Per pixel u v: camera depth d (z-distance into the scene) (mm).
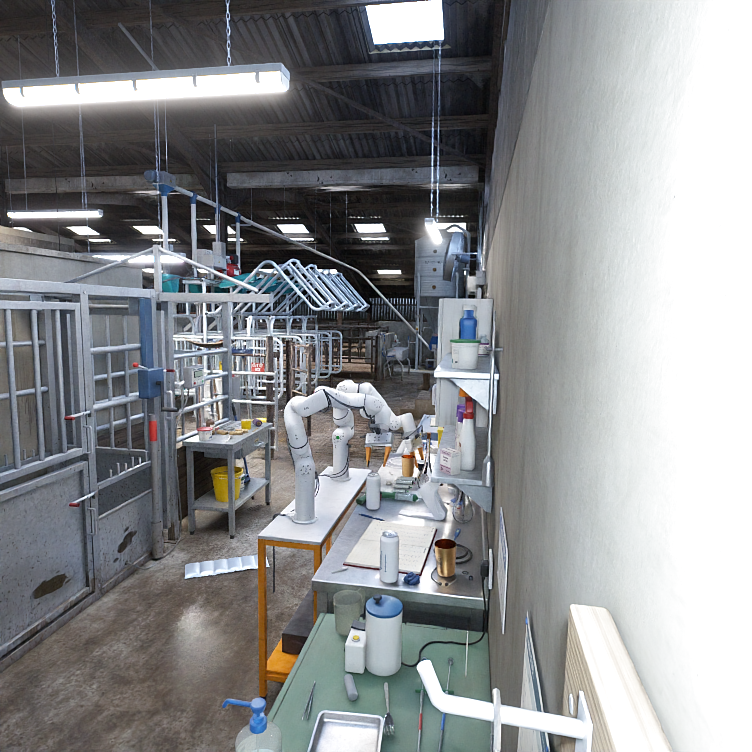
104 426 4540
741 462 164
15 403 2634
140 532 3714
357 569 1883
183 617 3107
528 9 1055
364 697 1368
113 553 3438
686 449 206
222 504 4241
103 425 4541
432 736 1246
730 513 170
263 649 2424
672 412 222
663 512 228
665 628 220
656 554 234
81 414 3050
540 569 588
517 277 1083
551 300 587
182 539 4149
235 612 3168
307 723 1278
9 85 2653
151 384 3591
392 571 1779
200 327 9466
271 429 6342
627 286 295
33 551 2800
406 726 1275
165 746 2190
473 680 1439
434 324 16846
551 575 512
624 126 315
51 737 2225
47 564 2897
